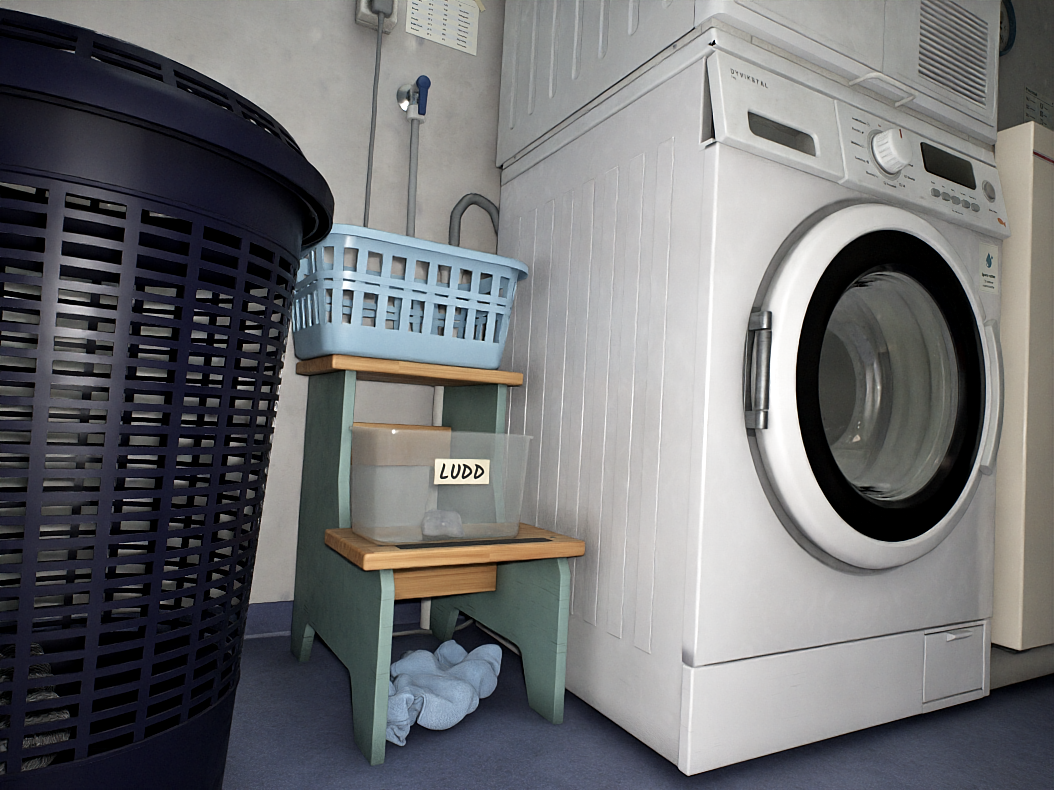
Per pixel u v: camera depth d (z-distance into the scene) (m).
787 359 0.742
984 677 0.991
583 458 0.932
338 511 0.893
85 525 1.000
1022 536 0.988
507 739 0.804
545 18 1.121
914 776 0.769
